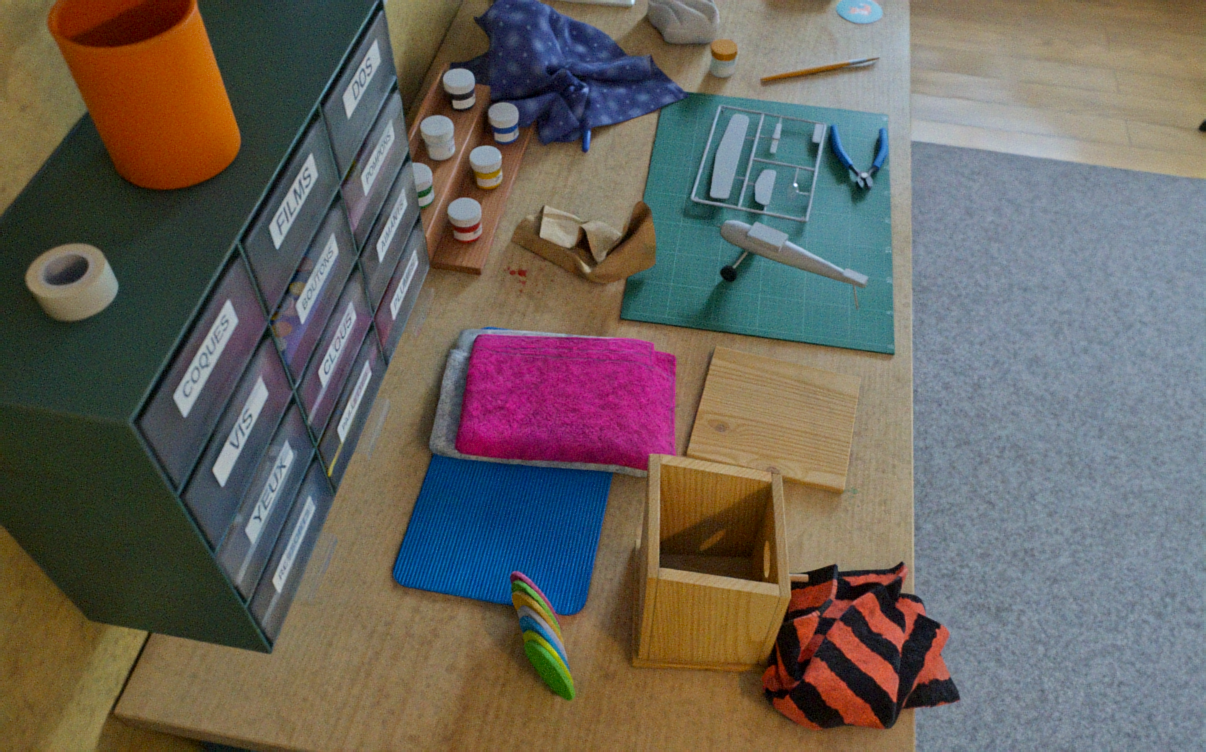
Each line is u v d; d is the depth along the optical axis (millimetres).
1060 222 2297
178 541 624
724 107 1309
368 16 750
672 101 1322
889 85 1364
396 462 971
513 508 940
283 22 741
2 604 668
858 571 904
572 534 925
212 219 612
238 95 687
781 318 1094
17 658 693
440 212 1130
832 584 836
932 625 858
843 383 1035
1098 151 2458
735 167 1234
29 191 623
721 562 905
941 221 2289
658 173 1236
